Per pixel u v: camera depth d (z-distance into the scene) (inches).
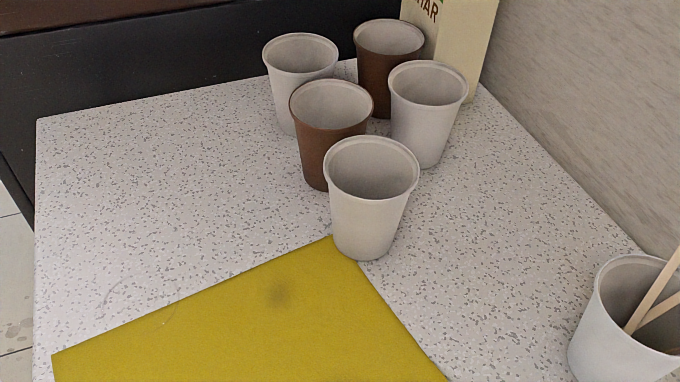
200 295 16.40
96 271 16.95
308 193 19.60
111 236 17.95
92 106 25.67
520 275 17.28
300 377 14.65
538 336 15.76
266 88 24.12
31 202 28.55
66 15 22.34
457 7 19.88
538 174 20.64
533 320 16.13
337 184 17.17
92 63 24.19
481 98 24.03
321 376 14.69
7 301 50.70
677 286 13.50
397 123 19.33
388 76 18.98
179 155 20.85
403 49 22.40
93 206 18.87
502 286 16.96
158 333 15.47
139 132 21.75
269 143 21.49
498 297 16.67
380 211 15.25
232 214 18.78
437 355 15.25
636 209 19.09
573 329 15.96
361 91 18.53
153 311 15.96
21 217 58.01
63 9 22.13
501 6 23.45
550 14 20.75
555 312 16.35
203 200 19.21
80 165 20.31
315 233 18.28
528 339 15.68
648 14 16.71
